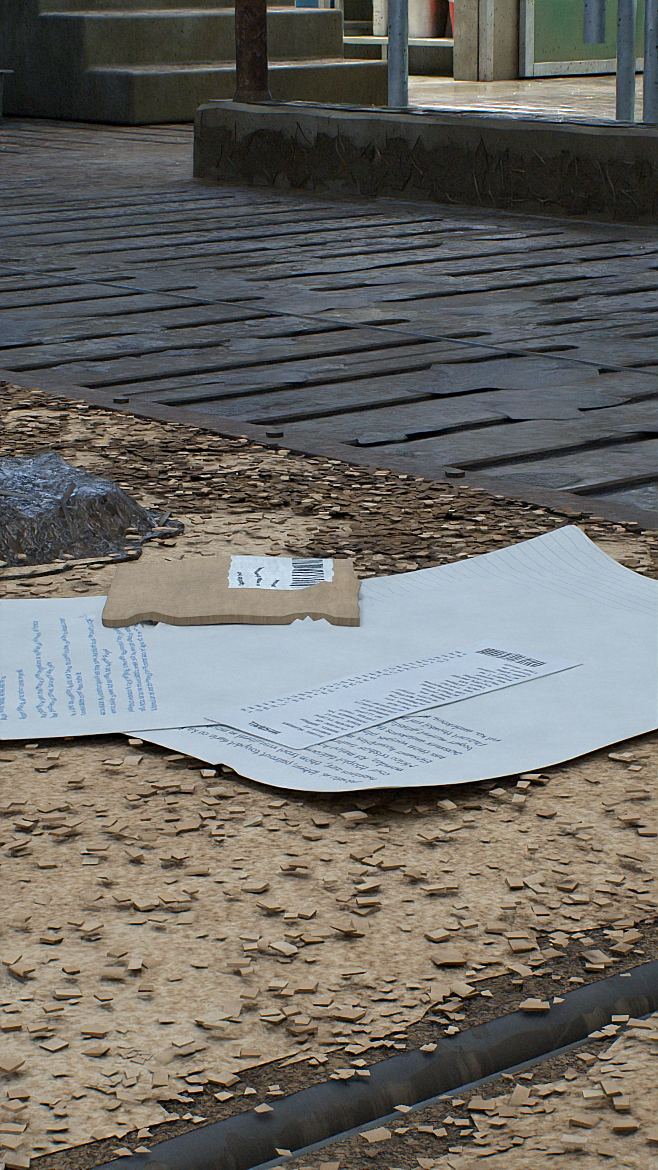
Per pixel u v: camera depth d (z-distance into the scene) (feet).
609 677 3.411
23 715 3.267
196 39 27.269
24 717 3.259
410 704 3.279
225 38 27.515
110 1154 2.125
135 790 3.009
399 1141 2.144
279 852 2.806
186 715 3.247
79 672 3.453
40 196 18.358
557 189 16.763
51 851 2.815
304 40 28.223
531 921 2.615
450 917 2.615
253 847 2.822
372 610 3.782
